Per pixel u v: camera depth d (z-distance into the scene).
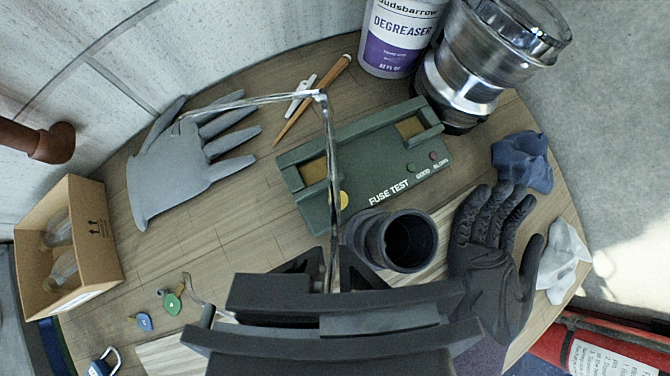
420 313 0.063
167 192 0.204
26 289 0.125
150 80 0.189
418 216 0.104
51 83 0.102
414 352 0.052
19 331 0.133
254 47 0.241
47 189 0.179
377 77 0.262
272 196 0.226
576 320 0.226
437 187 0.234
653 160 0.119
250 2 0.176
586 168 0.223
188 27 0.163
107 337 0.173
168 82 0.210
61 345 0.433
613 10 0.100
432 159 0.215
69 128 0.142
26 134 0.091
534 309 0.204
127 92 0.179
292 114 0.246
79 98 0.136
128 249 0.204
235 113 0.228
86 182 0.184
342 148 0.216
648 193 0.133
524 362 0.916
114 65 0.141
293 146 0.238
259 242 0.216
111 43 0.121
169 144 0.212
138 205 0.200
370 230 0.127
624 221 0.173
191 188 0.207
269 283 0.076
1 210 0.131
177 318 0.192
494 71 0.135
